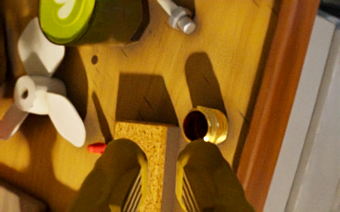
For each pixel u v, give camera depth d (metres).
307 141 0.700
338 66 0.687
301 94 0.625
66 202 0.652
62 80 0.666
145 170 0.247
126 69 0.603
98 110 0.626
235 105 0.519
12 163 0.719
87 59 0.641
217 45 0.534
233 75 0.522
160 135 0.536
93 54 0.636
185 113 0.553
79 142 0.615
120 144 0.241
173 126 0.551
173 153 0.551
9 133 0.665
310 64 0.623
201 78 0.543
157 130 0.536
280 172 0.638
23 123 0.708
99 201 0.222
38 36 0.655
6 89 0.734
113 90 0.614
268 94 0.481
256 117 0.487
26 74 0.709
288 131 0.625
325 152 0.730
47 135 0.678
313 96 0.652
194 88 0.548
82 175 0.637
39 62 0.654
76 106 0.648
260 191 0.512
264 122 0.484
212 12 0.539
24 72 0.712
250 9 0.513
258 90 0.505
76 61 0.652
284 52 0.477
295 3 0.470
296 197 0.705
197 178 0.235
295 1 0.470
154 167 0.536
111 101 0.615
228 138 0.522
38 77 0.640
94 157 0.627
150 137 0.541
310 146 0.697
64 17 0.537
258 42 0.507
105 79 0.622
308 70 0.623
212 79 0.536
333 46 0.684
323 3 1.367
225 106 0.525
